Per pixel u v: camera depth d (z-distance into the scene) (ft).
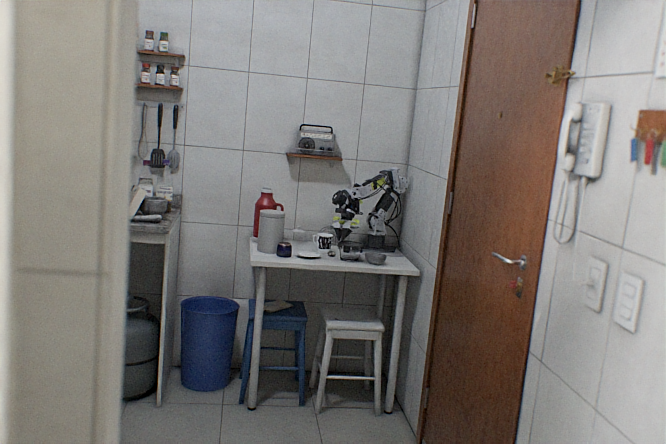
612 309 5.185
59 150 2.908
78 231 2.979
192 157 11.342
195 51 11.046
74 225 2.972
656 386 4.586
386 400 10.841
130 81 3.185
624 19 5.301
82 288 3.028
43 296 3.010
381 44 11.434
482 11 8.579
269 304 11.072
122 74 2.970
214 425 9.929
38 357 3.056
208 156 11.375
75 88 2.872
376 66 11.488
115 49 2.867
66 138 2.903
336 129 11.589
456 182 9.117
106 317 3.066
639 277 4.861
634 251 4.943
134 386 10.330
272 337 12.097
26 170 2.904
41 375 3.072
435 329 9.561
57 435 3.132
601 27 5.638
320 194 11.753
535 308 6.477
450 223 9.247
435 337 9.563
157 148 11.132
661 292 4.602
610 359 5.154
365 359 11.592
